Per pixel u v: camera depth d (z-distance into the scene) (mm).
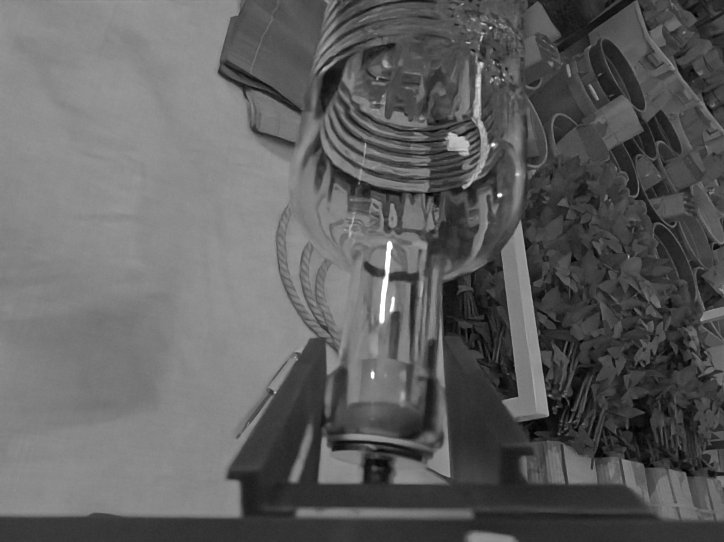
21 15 499
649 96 3038
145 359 464
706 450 2138
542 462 1016
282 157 656
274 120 628
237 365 519
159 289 494
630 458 1247
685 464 1460
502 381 1011
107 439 423
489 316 1151
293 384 106
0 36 479
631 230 1201
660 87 3012
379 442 123
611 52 2864
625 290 1034
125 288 474
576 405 949
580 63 2714
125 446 430
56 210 458
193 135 580
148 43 583
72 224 463
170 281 504
